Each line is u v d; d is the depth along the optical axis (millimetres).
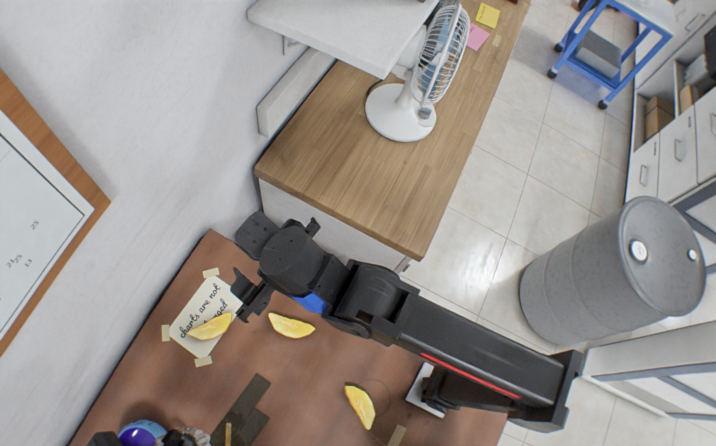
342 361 794
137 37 410
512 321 1807
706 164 1452
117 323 683
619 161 2329
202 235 887
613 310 1273
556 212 2091
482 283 1866
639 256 1187
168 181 641
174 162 630
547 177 2179
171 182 652
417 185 984
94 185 437
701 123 1590
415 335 389
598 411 1664
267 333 798
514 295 1862
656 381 1357
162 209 665
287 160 966
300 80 891
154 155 566
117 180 509
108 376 730
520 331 1791
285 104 884
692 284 1179
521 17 1349
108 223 532
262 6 593
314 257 414
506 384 374
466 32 830
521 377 376
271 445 708
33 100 319
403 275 1834
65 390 588
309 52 895
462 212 2009
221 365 759
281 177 945
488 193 2077
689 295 1159
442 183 997
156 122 531
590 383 1719
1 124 278
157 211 652
